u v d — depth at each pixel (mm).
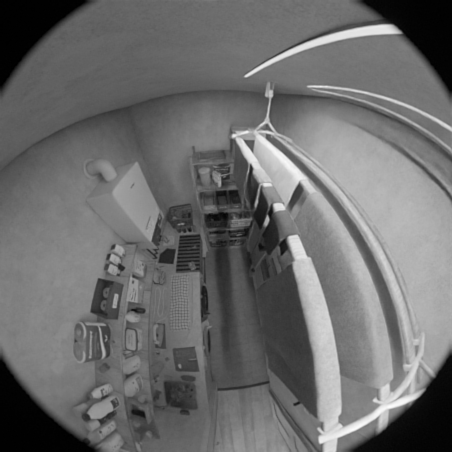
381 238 199
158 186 1681
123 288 630
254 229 2111
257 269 2034
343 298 153
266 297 295
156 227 1125
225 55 150
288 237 213
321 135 502
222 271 2376
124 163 942
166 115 967
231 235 2381
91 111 320
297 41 59
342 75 101
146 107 847
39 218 230
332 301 178
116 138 765
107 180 621
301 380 95
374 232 221
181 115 998
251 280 2257
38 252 212
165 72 218
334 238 192
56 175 309
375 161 255
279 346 190
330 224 204
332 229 198
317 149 566
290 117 719
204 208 1677
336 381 55
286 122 788
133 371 425
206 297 1808
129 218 734
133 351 523
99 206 603
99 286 553
